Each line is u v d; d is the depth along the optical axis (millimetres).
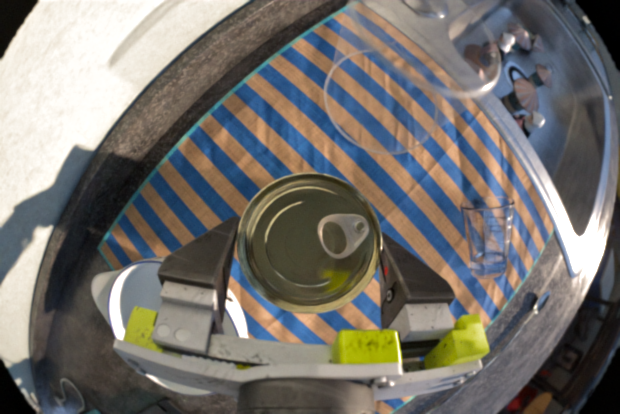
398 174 263
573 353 758
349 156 263
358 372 86
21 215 140
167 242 263
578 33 246
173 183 263
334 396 79
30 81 76
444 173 263
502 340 264
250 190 263
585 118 370
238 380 90
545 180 262
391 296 134
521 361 263
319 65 263
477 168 263
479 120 263
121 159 229
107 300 200
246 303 263
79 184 205
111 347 264
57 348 265
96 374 264
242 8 212
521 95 363
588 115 356
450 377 99
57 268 226
